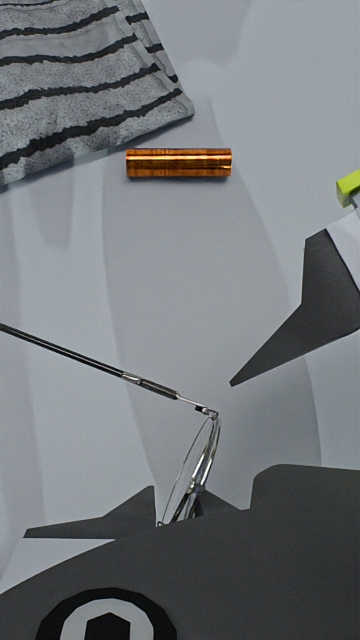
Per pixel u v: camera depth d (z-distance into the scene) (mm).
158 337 329
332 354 333
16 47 348
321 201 362
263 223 355
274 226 355
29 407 313
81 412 313
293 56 394
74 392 316
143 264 342
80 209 350
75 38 376
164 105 360
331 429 320
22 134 329
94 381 319
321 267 182
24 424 310
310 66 392
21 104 329
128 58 375
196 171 347
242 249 349
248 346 331
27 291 332
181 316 334
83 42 376
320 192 364
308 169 368
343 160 372
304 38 399
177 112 359
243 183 362
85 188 354
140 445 310
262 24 400
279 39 397
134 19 390
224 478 308
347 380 328
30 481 301
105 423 313
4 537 293
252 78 386
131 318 331
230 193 360
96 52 375
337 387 327
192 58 388
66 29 378
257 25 400
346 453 316
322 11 407
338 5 409
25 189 351
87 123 342
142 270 340
